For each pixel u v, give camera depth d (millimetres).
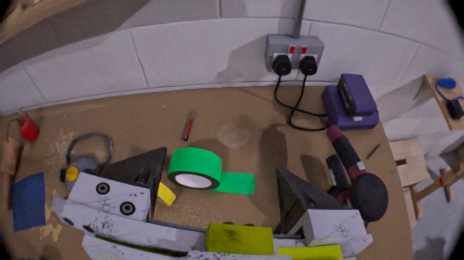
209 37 553
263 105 670
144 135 617
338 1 457
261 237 94
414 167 990
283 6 482
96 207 95
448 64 582
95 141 606
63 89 634
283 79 695
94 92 672
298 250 112
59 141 604
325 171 560
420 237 1146
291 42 530
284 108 665
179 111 659
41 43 459
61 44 486
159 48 566
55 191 514
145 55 580
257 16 506
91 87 651
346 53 602
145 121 642
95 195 100
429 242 1102
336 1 458
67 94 658
